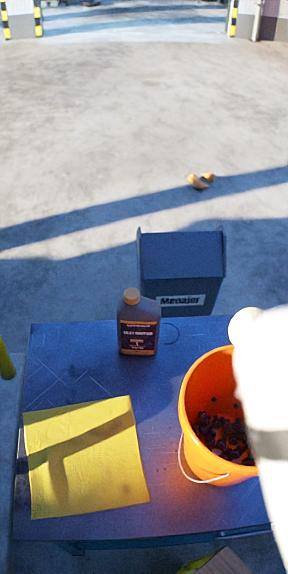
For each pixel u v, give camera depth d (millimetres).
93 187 3057
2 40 5807
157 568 1418
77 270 2486
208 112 3967
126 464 909
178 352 1118
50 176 3155
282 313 226
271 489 217
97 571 1406
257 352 220
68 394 1028
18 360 1902
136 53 5205
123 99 4136
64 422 976
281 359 207
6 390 1794
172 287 1801
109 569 1413
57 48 5387
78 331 1159
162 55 5166
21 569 1393
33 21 5587
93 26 6228
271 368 210
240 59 5192
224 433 956
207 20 6707
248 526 810
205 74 4710
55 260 2540
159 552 1463
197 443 676
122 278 2448
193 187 3077
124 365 1088
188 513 833
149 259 1750
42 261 2533
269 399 212
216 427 958
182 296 1858
